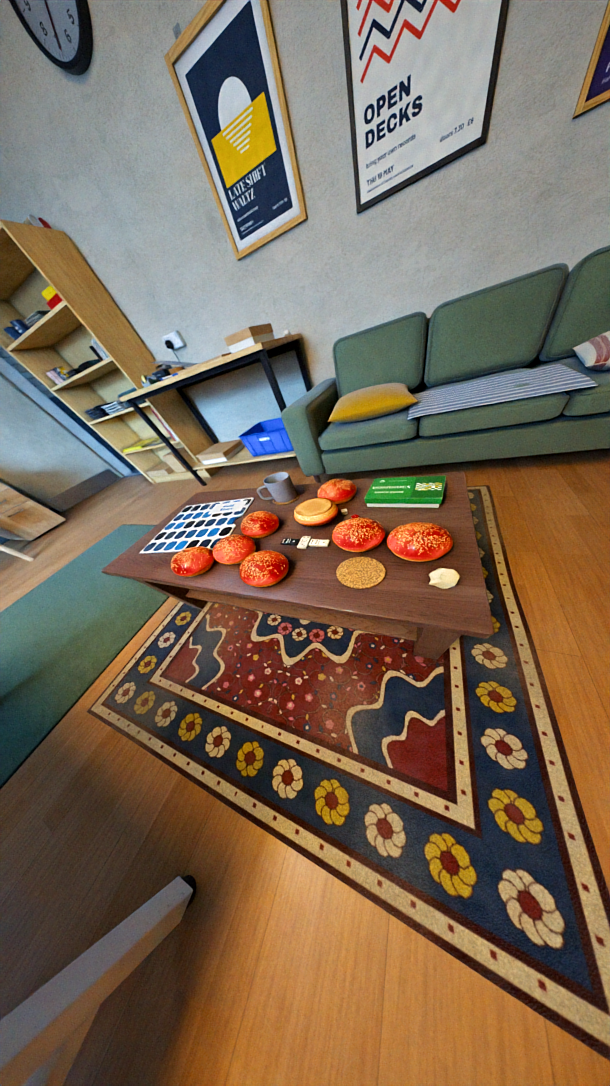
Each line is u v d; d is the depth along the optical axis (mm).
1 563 2092
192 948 412
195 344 1626
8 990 430
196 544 686
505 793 445
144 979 402
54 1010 271
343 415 1120
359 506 619
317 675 690
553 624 634
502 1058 297
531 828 410
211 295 1376
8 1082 235
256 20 751
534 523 898
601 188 840
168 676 816
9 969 447
